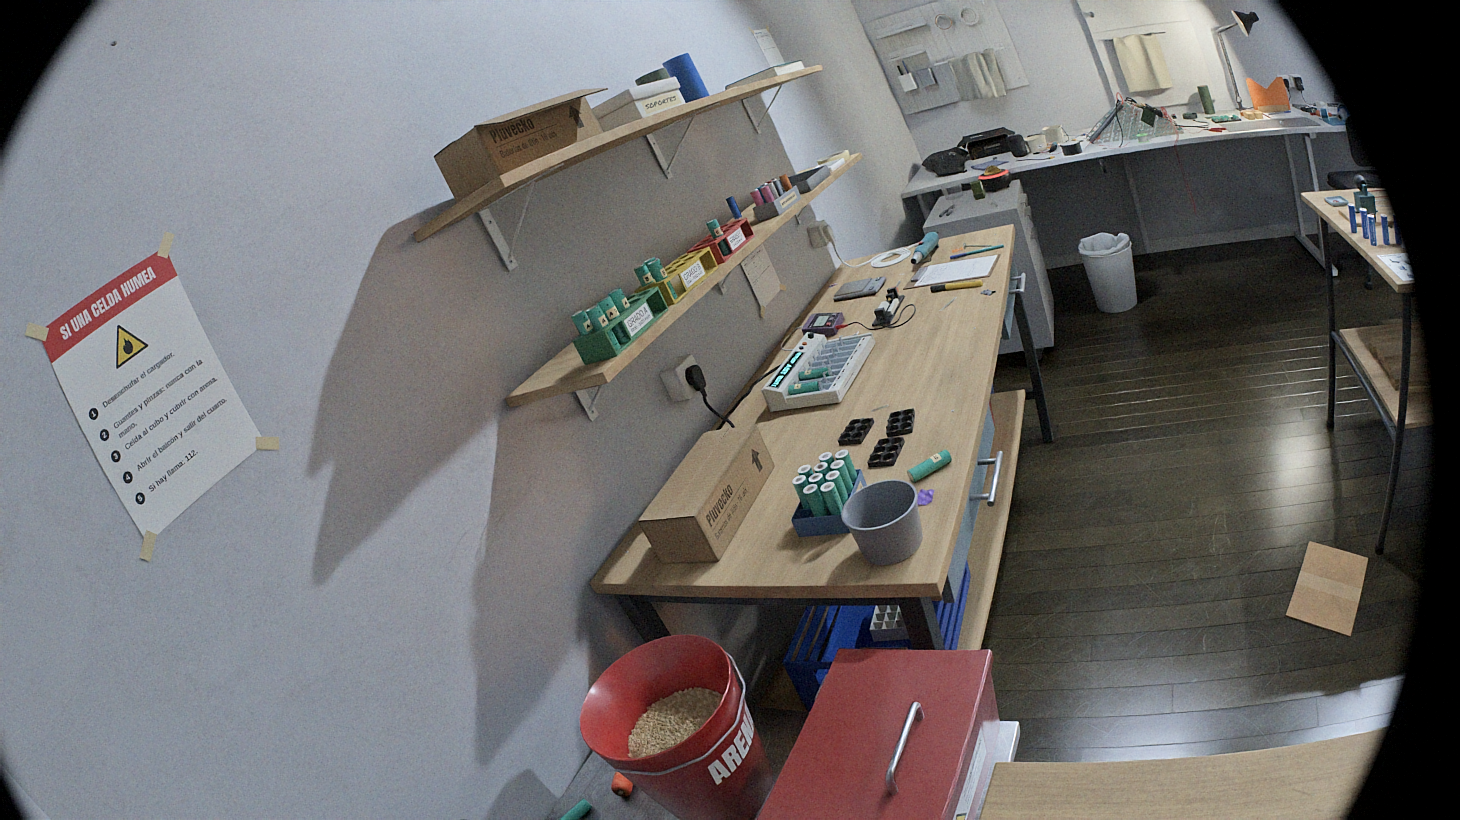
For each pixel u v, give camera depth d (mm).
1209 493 1532
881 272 1913
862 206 2436
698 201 1555
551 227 1176
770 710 1022
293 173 777
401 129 924
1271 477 1417
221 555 681
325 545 802
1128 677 1258
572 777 1085
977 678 709
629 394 1304
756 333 1694
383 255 902
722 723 769
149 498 608
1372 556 981
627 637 1233
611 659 1195
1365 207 855
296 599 758
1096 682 1301
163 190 616
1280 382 1668
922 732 684
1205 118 2167
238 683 672
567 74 1233
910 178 3072
